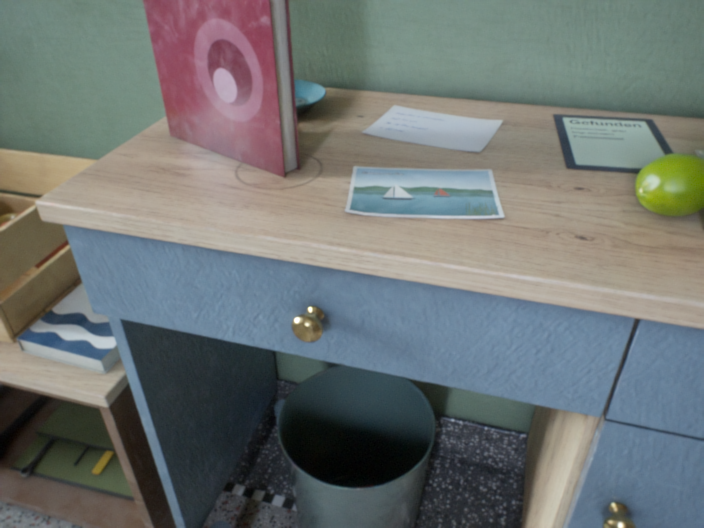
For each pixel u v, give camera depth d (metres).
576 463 0.610
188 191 0.596
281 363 1.255
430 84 0.827
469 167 0.632
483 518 1.134
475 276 0.479
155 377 0.798
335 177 0.617
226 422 1.051
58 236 0.942
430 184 0.597
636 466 0.560
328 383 1.066
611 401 0.526
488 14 0.754
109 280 0.636
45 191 1.090
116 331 0.716
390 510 0.912
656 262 0.479
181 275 0.598
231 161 0.654
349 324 0.567
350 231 0.527
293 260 0.527
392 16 0.790
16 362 0.853
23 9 0.954
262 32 0.539
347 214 0.552
